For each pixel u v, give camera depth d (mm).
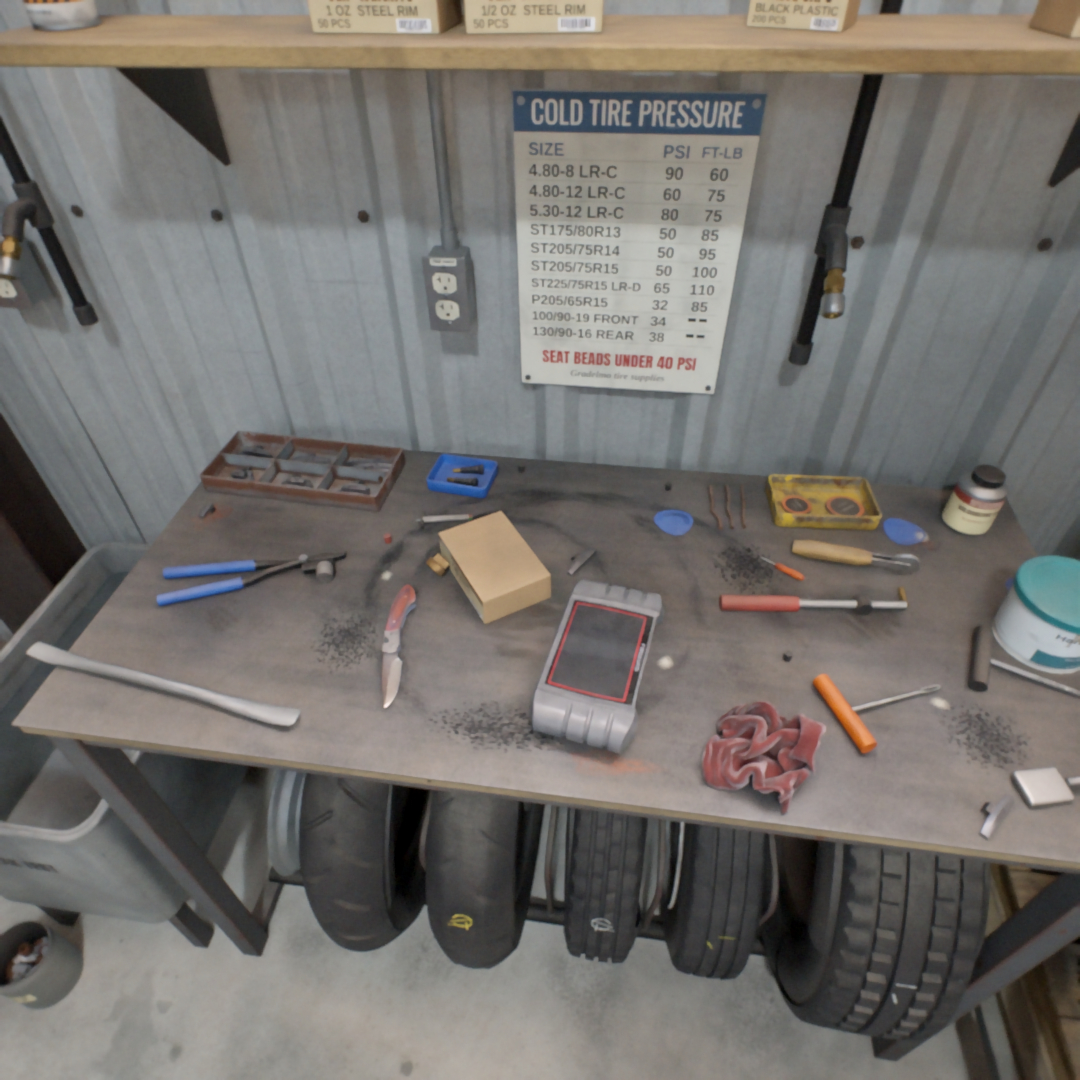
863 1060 1291
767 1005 1356
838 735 809
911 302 995
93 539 1613
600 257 982
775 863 1152
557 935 1452
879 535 1050
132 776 987
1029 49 586
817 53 607
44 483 1508
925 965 934
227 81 919
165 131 985
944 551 1023
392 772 786
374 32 689
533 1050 1311
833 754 792
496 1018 1349
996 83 815
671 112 852
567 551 1037
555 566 1015
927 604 950
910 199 883
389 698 845
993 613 937
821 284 923
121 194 1052
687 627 929
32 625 1351
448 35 679
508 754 799
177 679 883
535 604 963
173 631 939
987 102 828
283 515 1107
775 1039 1317
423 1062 1301
